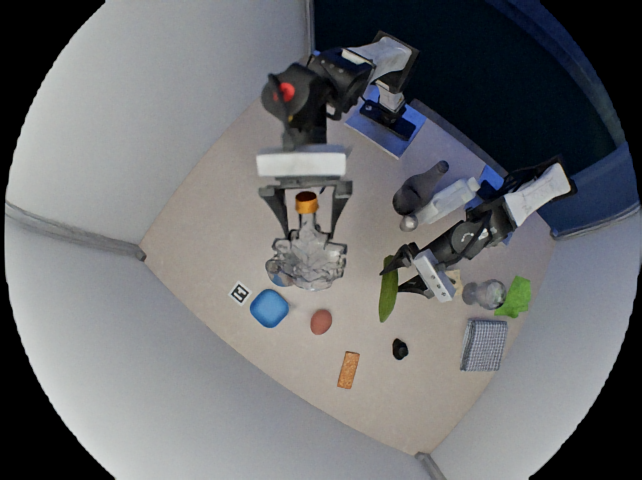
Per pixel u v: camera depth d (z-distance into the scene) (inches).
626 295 10.93
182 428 12.31
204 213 32.98
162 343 19.86
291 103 10.73
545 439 11.82
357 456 21.62
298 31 31.23
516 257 32.22
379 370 29.92
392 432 28.33
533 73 84.89
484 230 15.07
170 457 9.04
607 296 15.60
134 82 16.94
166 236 32.46
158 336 20.32
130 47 13.63
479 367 27.55
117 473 4.07
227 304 31.15
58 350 8.29
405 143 34.16
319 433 22.97
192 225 32.72
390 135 34.33
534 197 16.07
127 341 15.96
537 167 21.01
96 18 6.88
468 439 23.77
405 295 31.45
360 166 34.08
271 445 16.66
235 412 18.27
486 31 88.54
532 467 9.10
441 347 30.32
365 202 33.30
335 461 18.84
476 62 83.15
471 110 78.40
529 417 17.46
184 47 18.97
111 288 20.00
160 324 22.41
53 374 6.21
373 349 30.37
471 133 76.74
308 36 32.67
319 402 29.19
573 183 14.83
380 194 33.48
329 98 13.19
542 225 33.05
